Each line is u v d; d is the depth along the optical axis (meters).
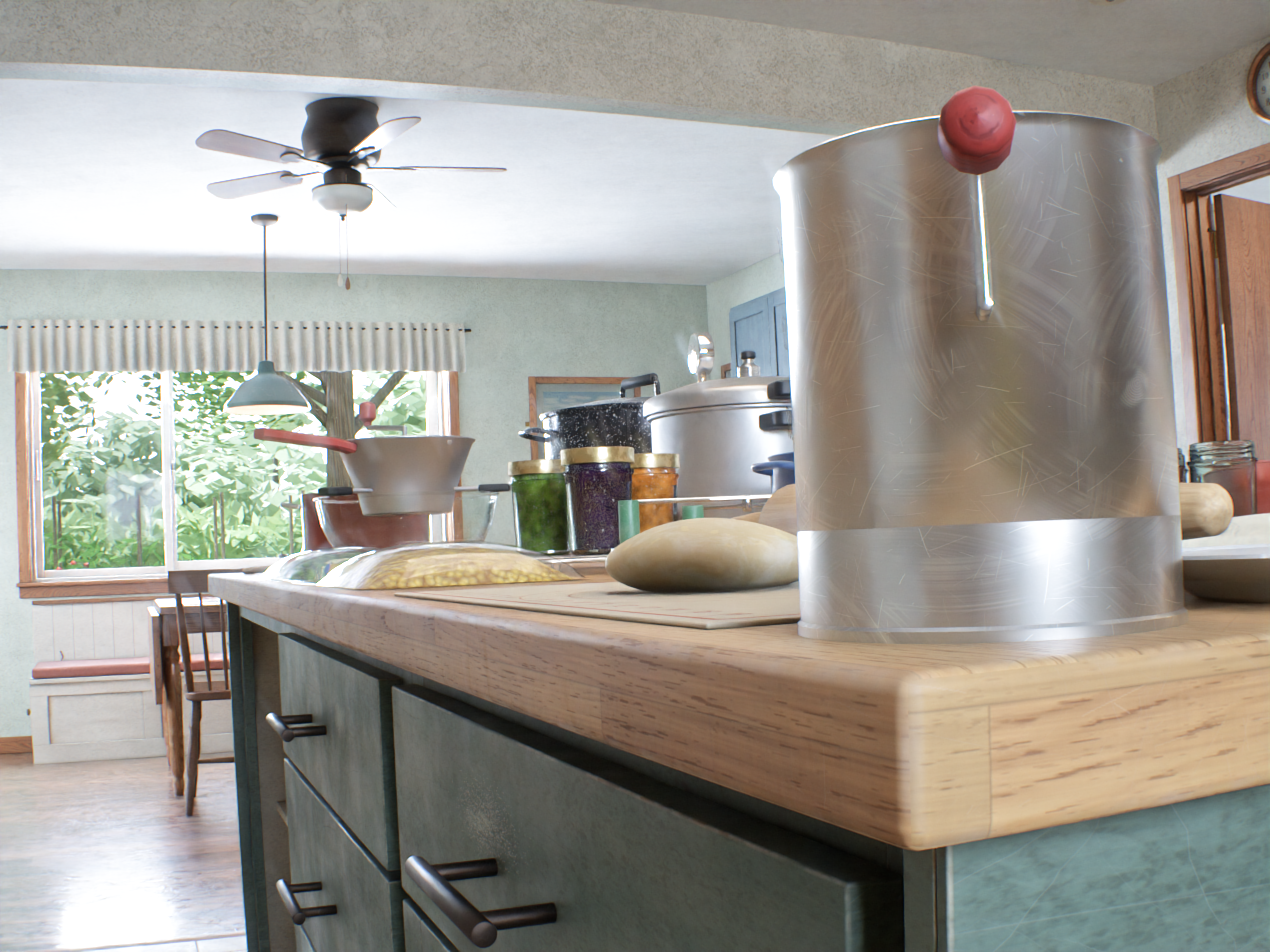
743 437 1.844
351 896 1.115
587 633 0.443
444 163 5.024
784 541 0.662
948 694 0.266
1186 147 4.171
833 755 0.289
